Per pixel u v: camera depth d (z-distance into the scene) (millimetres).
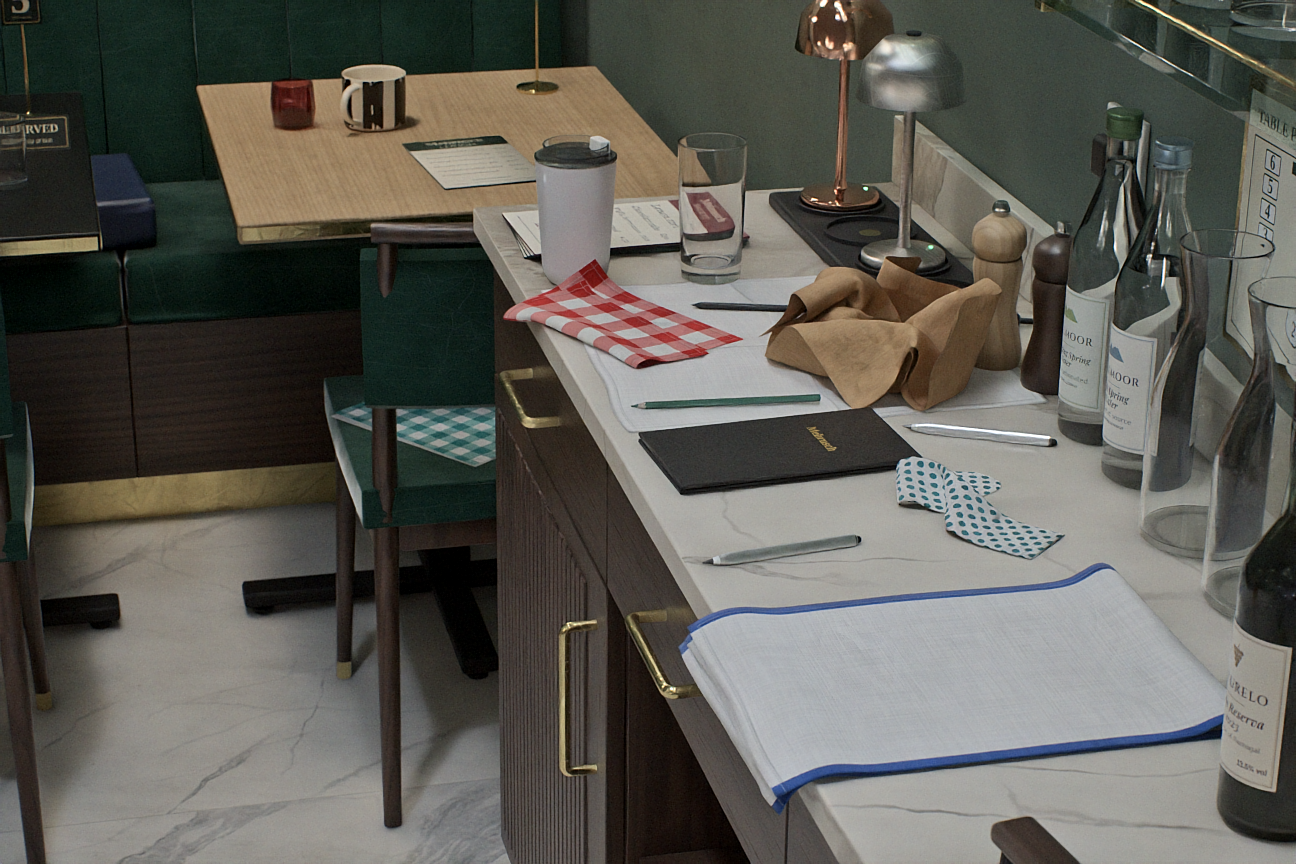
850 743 1754
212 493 4380
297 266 4220
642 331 2531
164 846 3386
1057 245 2343
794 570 2027
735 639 1893
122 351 4210
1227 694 1651
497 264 2788
